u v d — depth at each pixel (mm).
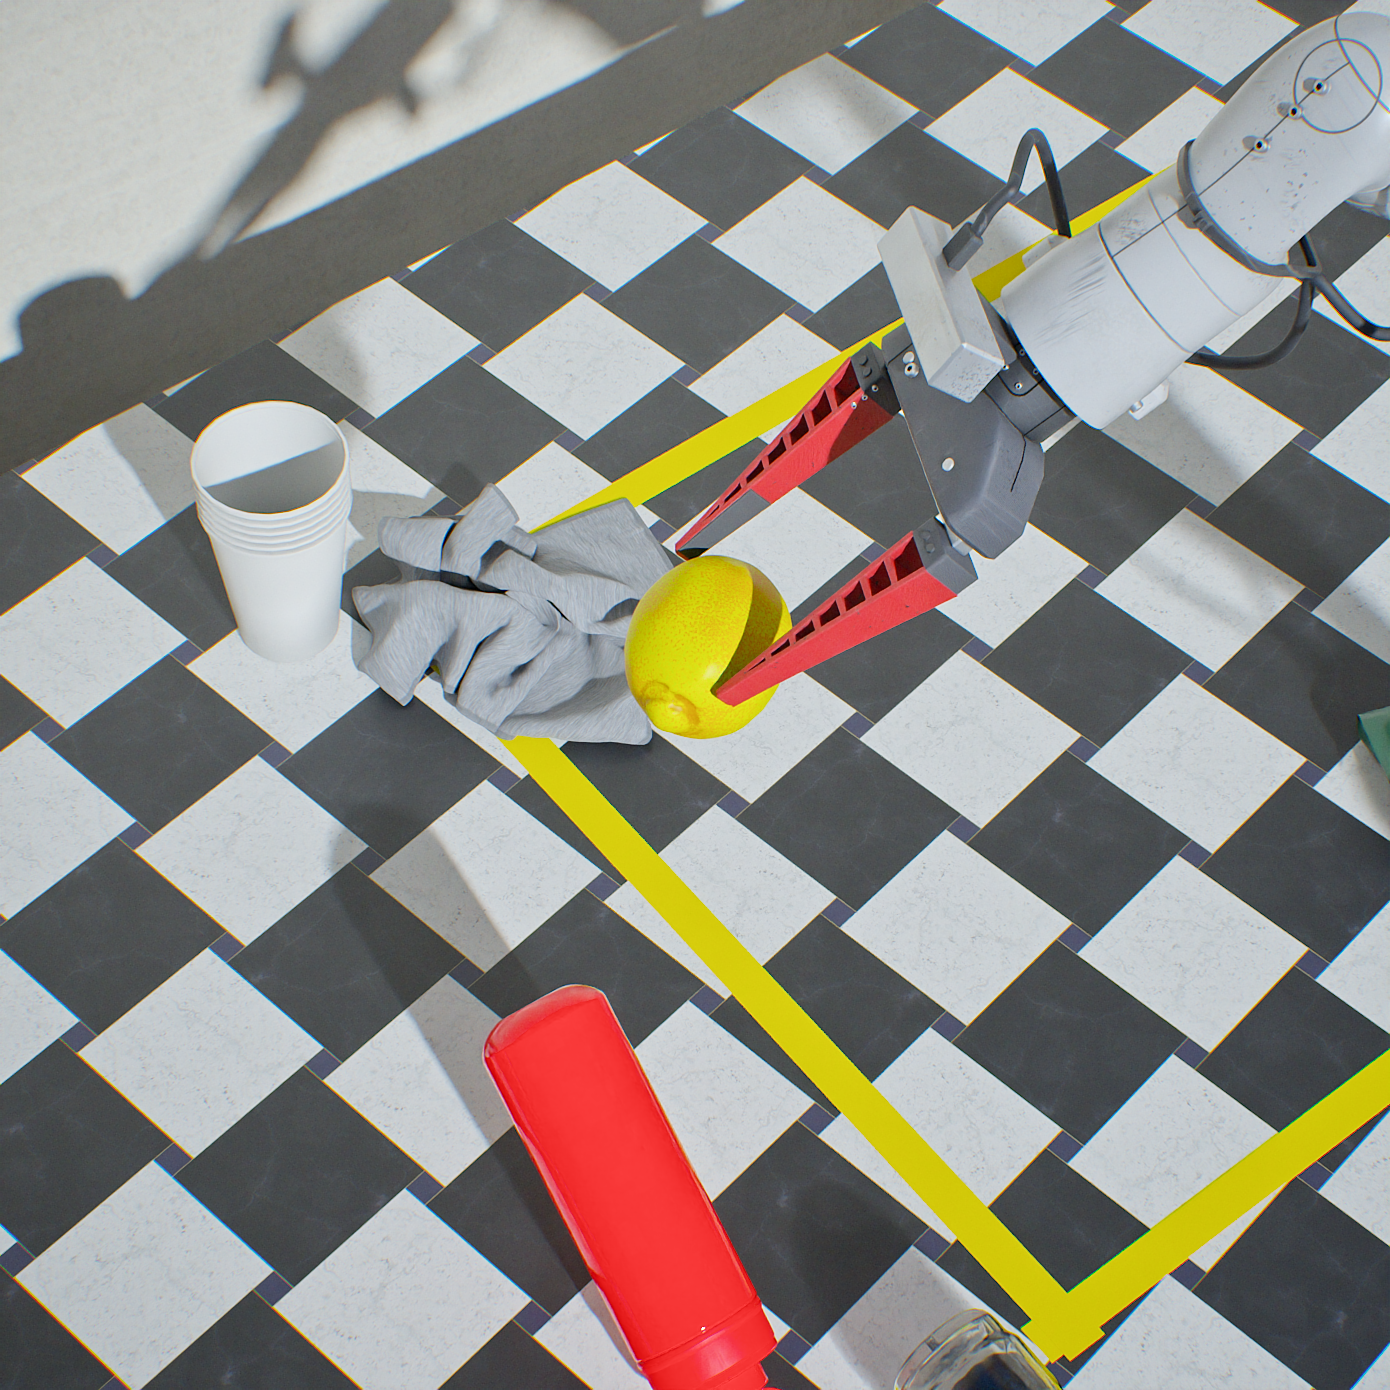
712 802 1817
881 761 1841
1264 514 1978
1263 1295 1632
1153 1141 1687
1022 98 2217
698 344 2050
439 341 2041
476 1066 1698
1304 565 1952
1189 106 2220
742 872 1786
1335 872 1805
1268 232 1299
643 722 1839
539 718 1837
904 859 1797
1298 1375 1604
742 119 2190
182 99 2139
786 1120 1685
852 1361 1598
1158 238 1318
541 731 1831
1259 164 1292
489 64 2319
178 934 1743
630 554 1931
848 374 1444
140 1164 1651
